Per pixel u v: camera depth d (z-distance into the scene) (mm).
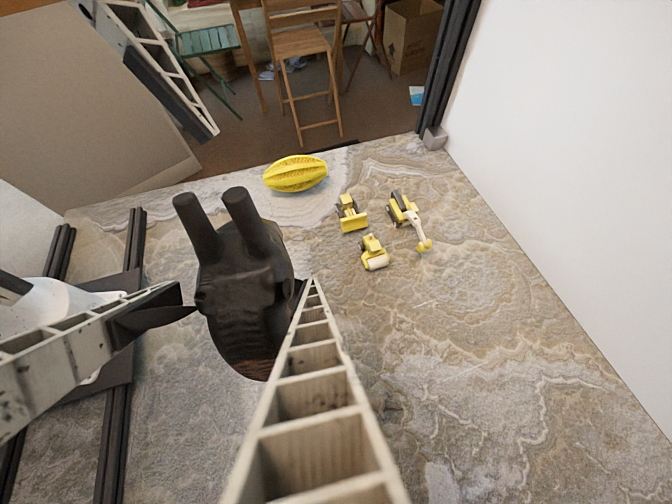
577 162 335
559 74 327
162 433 335
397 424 336
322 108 2105
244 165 1790
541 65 345
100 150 1333
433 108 544
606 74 283
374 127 1971
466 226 488
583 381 356
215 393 357
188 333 398
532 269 441
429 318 403
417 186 540
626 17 257
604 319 357
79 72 1116
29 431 339
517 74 381
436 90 510
